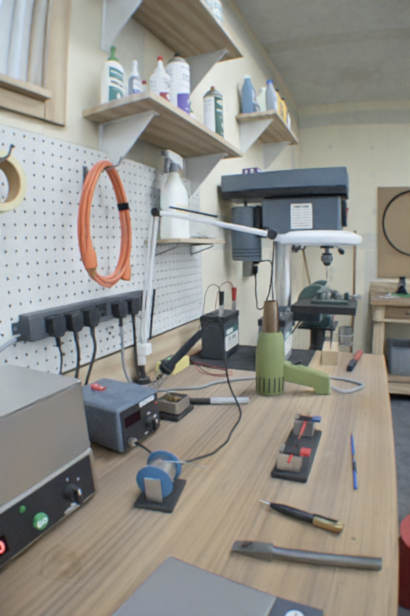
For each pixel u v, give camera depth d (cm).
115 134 84.2
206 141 105.6
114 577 35.6
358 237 69.7
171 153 100.0
